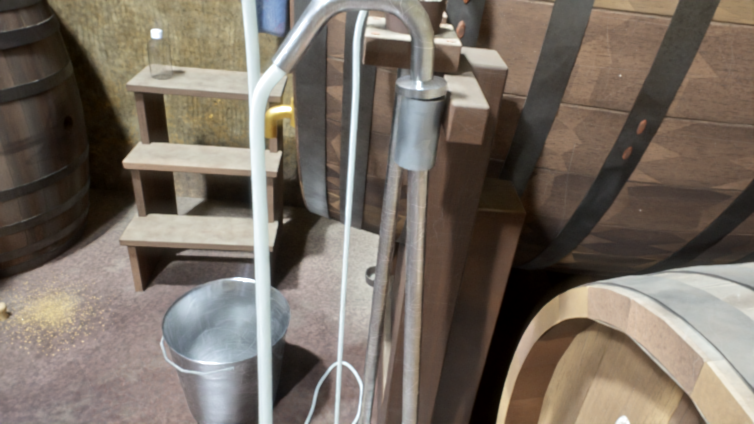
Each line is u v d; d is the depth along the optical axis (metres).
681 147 0.713
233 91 1.525
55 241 1.670
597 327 0.510
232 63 1.849
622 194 0.784
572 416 0.549
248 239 1.553
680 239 0.875
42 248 1.640
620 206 0.806
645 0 0.597
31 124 1.452
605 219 0.836
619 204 0.802
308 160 0.854
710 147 0.710
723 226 0.835
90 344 1.417
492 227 0.719
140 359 1.389
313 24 0.388
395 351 0.711
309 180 0.907
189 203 2.075
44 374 1.323
